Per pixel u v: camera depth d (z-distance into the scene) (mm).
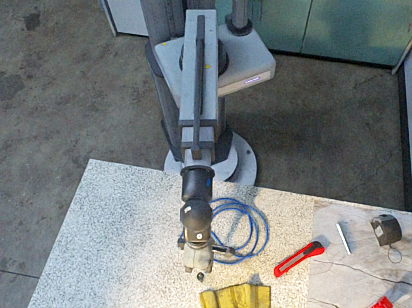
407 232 1150
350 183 2031
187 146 924
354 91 2349
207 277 1079
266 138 2169
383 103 2304
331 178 2045
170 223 1158
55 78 2378
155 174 1242
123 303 1042
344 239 1124
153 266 1093
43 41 2538
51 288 1060
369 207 1191
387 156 2117
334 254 1114
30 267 1793
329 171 2066
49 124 2203
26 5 2716
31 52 2487
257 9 2171
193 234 885
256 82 1303
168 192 1210
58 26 2611
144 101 2294
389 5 1998
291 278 1080
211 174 914
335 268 1094
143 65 2439
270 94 2330
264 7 2150
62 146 2129
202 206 854
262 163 2087
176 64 1252
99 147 2128
